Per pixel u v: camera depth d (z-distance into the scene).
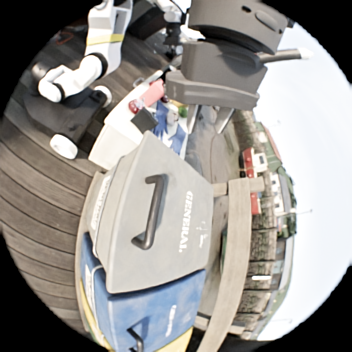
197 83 0.077
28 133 0.203
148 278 0.157
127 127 0.394
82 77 0.213
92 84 0.606
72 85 0.250
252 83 0.075
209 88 0.082
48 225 0.303
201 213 0.369
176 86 0.082
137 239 0.156
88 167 0.626
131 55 0.980
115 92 0.833
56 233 0.332
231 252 0.353
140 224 0.183
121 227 0.152
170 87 0.086
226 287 0.277
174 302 0.177
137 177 0.198
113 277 0.108
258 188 0.420
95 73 0.223
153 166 0.235
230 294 0.248
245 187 0.444
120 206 0.163
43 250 0.199
